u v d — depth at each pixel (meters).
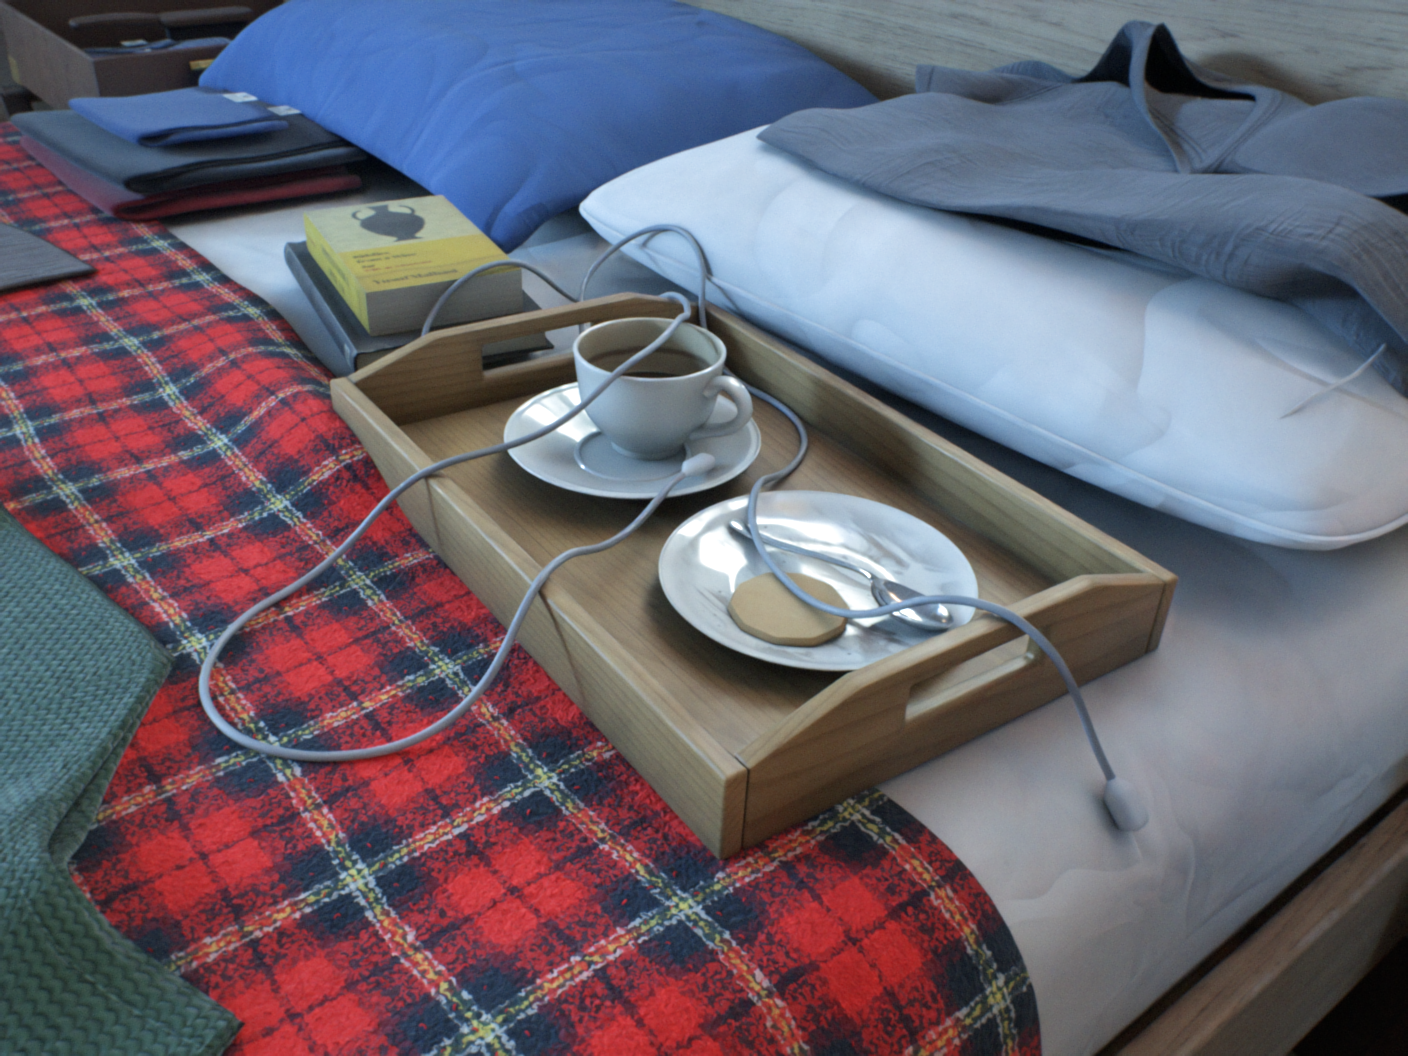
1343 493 0.634
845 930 0.491
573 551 0.616
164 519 0.711
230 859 0.507
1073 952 0.555
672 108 1.125
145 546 0.689
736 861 0.514
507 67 1.132
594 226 0.990
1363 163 0.803
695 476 0.717
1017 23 1.195
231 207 1.165
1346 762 0.702
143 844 0.512
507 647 0.573
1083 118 0.983
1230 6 1.034
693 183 0.946
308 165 1.165
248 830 0.520
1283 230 0.681
